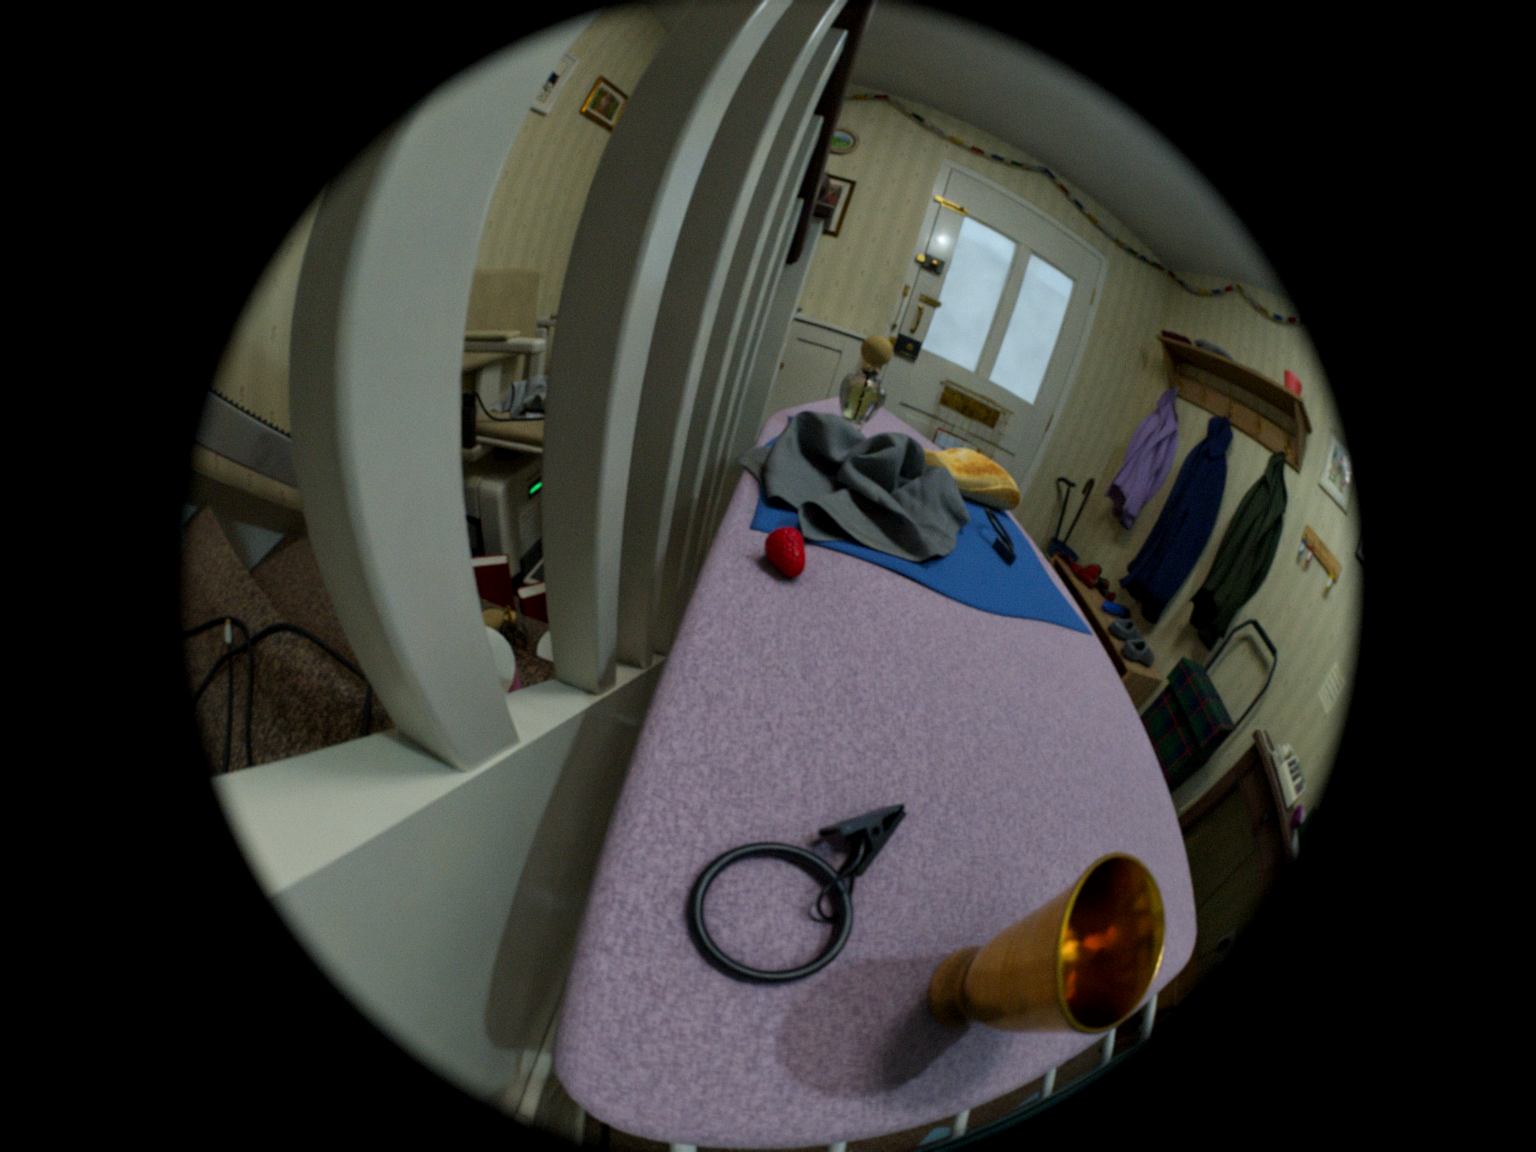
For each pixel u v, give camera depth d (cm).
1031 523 196.6
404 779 6.6
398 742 8.0
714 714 14.4
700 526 55.2
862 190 115.9
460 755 8.4
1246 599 69.6
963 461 42.1
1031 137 63.7
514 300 84.7
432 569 6.6
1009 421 169.0
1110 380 142.7
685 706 14.3
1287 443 40.9
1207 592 86.4
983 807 13.4
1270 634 54.4
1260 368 46.6
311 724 10.2
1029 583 31.1
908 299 144.9
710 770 12.6
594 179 8.5
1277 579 53.3
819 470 34.3
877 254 134.3
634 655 37.6
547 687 21.1
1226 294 50.3
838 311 152.4
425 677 6.7
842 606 21.5
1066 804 13.8
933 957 8.2
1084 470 174.0
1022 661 21.9
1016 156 83.6
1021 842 12.1
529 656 42.7
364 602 5.1
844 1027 6.1
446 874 6.7
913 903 9.9
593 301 11.6
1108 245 98.0
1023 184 94.0
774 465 29.5
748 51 5.2
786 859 10.6
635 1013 5.6
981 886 10.5
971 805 13.4
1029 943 5.0
